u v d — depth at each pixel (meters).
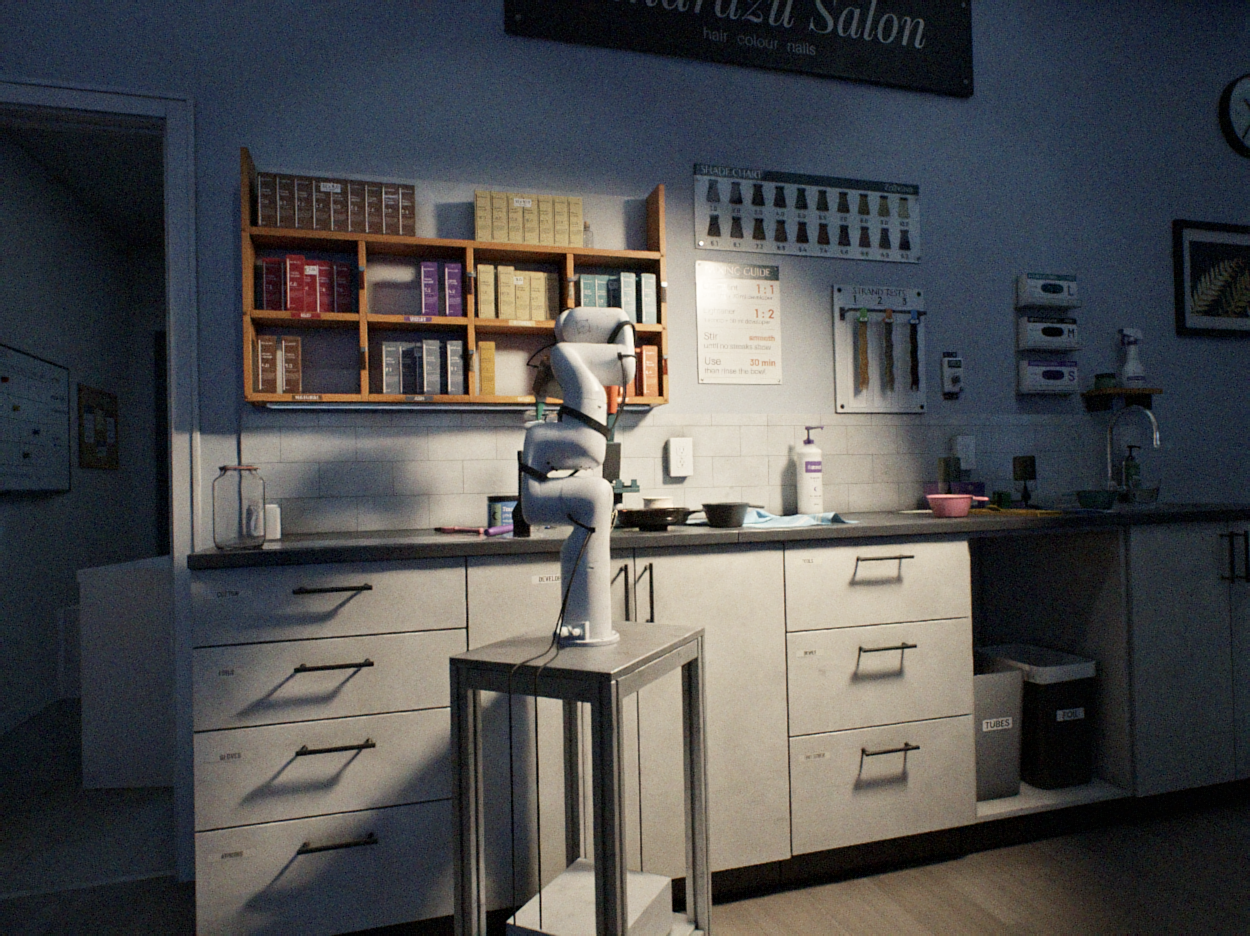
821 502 2.557
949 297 2.871
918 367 2.808
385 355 2.239
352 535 2.099
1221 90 3.269
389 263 2.312
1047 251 3.000
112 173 4.107
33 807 2.662
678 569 1.900
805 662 1.992
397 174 2.330
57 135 3.658
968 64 2.877
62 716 3.745
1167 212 3.173
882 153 2.802
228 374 2.192
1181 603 2.346
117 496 5.009
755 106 2.665
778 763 1.965
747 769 1.941
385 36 2.328
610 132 2.518
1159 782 2.310
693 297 2.588
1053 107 3.021
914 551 2.088
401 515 2.308
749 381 2.634
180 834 2.125
